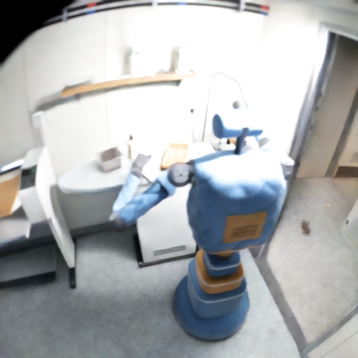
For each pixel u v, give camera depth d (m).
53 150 1.569
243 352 1.810
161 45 1.287
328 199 3.148
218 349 1.807
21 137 1.343
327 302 2.159
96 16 0.924
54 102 1.291
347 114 2.690
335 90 2.362
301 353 1.810
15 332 1.561
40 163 1.336
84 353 1.619
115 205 1.099
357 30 0.688
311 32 0.963
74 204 2.027
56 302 1.833
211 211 1.028
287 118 1.464
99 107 1.488
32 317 1.693
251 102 1.815
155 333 1.826
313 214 2.903
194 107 1.754
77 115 1.457
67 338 1.662
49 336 1.633
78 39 1.009
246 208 1.055
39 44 0.880
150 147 1.771
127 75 1.376
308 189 3.219
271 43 1.324
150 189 1.032
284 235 2.622
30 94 1.139
